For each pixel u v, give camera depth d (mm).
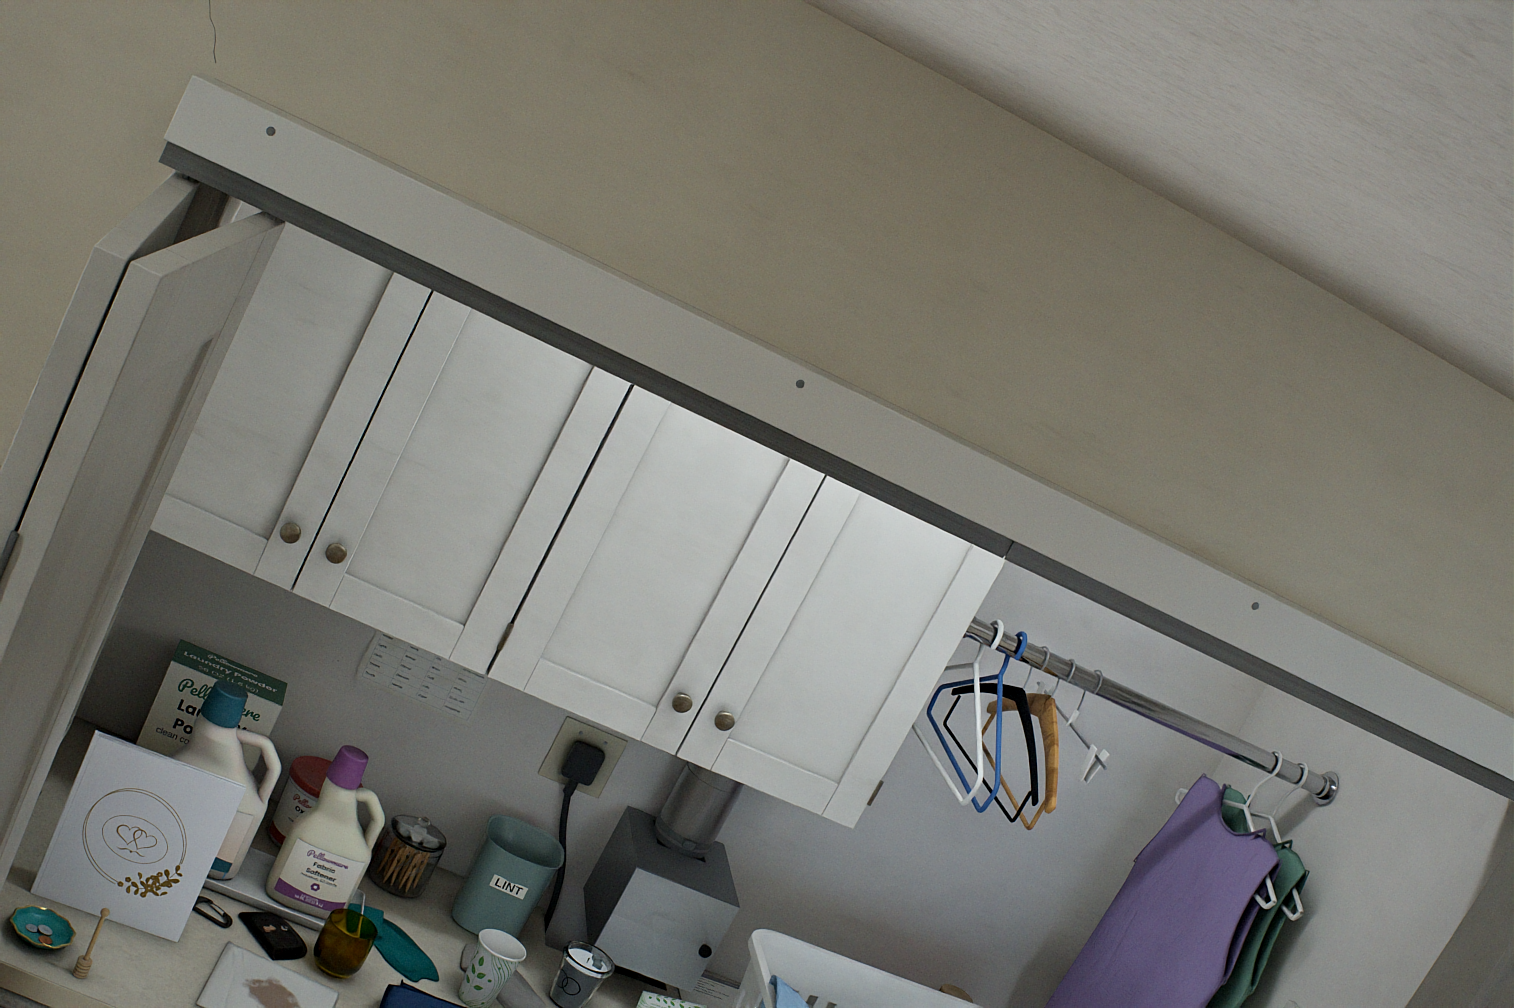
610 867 2927
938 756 3066
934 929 3161
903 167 1853
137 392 1454
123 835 2302
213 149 1679
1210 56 899
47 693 1699
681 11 1777
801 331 1885
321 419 2384
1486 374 1873
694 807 2901
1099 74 1194
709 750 2587
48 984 2137
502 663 2506
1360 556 2053
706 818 2905
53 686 1717
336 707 2890
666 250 1842
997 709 2612
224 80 1731
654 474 2471
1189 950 2738
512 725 2941
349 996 2468
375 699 2895
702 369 1808
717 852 3000
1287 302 1953
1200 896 2779
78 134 1723
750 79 1806
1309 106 887
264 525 2412
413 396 2385
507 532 2464
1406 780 2630
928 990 2805
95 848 2298
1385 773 2687
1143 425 1969
